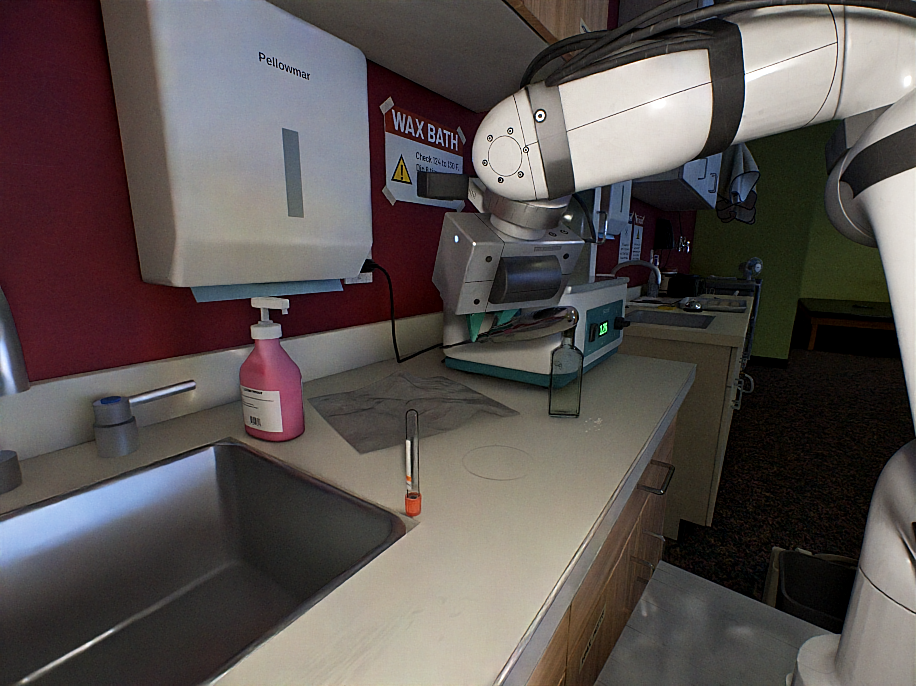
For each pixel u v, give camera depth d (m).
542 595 0.291
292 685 0.229
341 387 0.727
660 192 2.249
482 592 0.293
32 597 0.387
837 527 1.854
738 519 1.902
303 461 0.471
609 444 0.522
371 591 0.292
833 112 0.266
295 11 0.640
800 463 2.422
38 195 0.465
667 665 0.421
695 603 0.496
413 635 0.259
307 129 0.576
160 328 0.578
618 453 0.499
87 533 0.415
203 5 0.457
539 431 0.558
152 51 0.435
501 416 0.607
